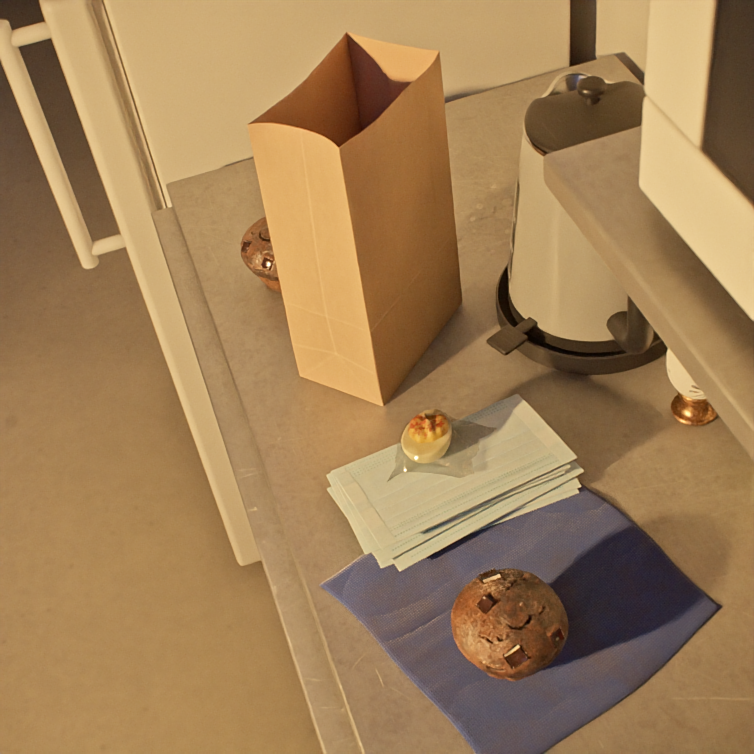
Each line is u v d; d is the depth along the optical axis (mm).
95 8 1236
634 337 953
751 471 956
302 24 1311
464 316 1122
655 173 487
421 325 1068
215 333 1185
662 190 486
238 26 1288
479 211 1230
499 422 981
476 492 921
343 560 940
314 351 1052
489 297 1136
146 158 1375
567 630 818
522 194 991
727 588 883
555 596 828
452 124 1346
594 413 1019
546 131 942
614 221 518
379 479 955
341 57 976
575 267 986
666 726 813
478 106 1366
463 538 941
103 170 1356
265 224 1142
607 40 1463
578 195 534
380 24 1343
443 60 1403
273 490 999
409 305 1032
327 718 876
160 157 1367
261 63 1327
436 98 950
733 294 453
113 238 1473
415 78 968
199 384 1630
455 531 927
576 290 1001
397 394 1060
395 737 829
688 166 456
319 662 910
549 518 945
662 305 478
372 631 890
